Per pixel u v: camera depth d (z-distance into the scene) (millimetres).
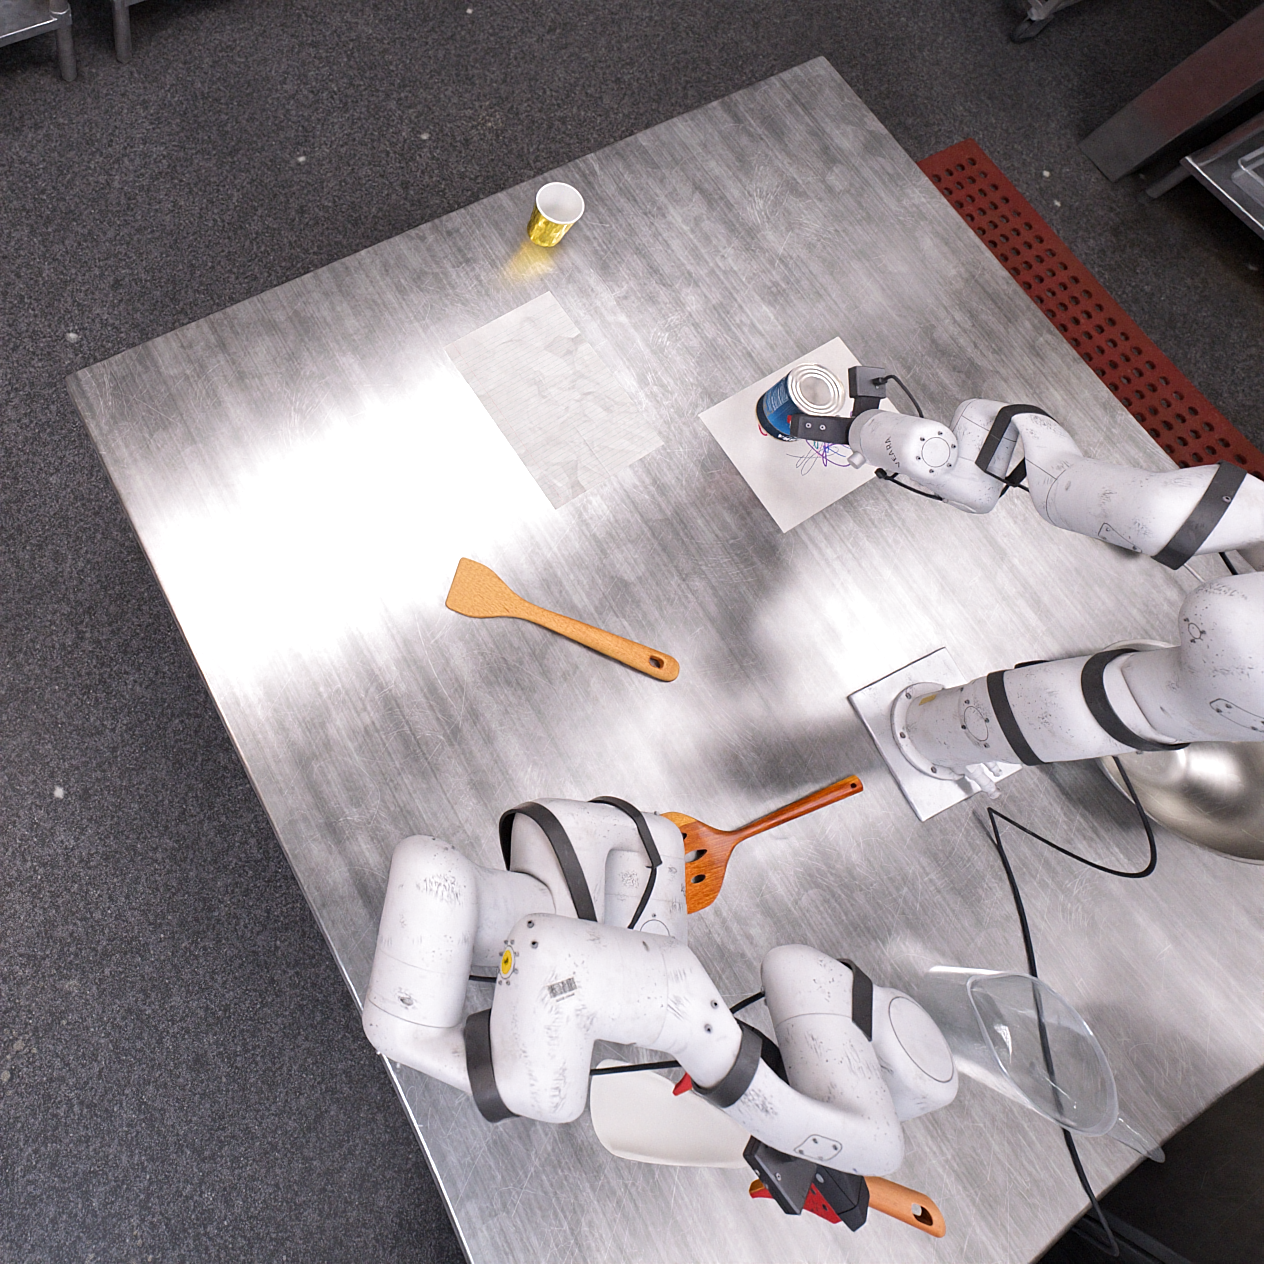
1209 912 1556
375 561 1630
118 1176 1973
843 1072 980
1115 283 3070
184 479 1653
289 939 2153
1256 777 1603
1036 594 1722
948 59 3374
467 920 1017
